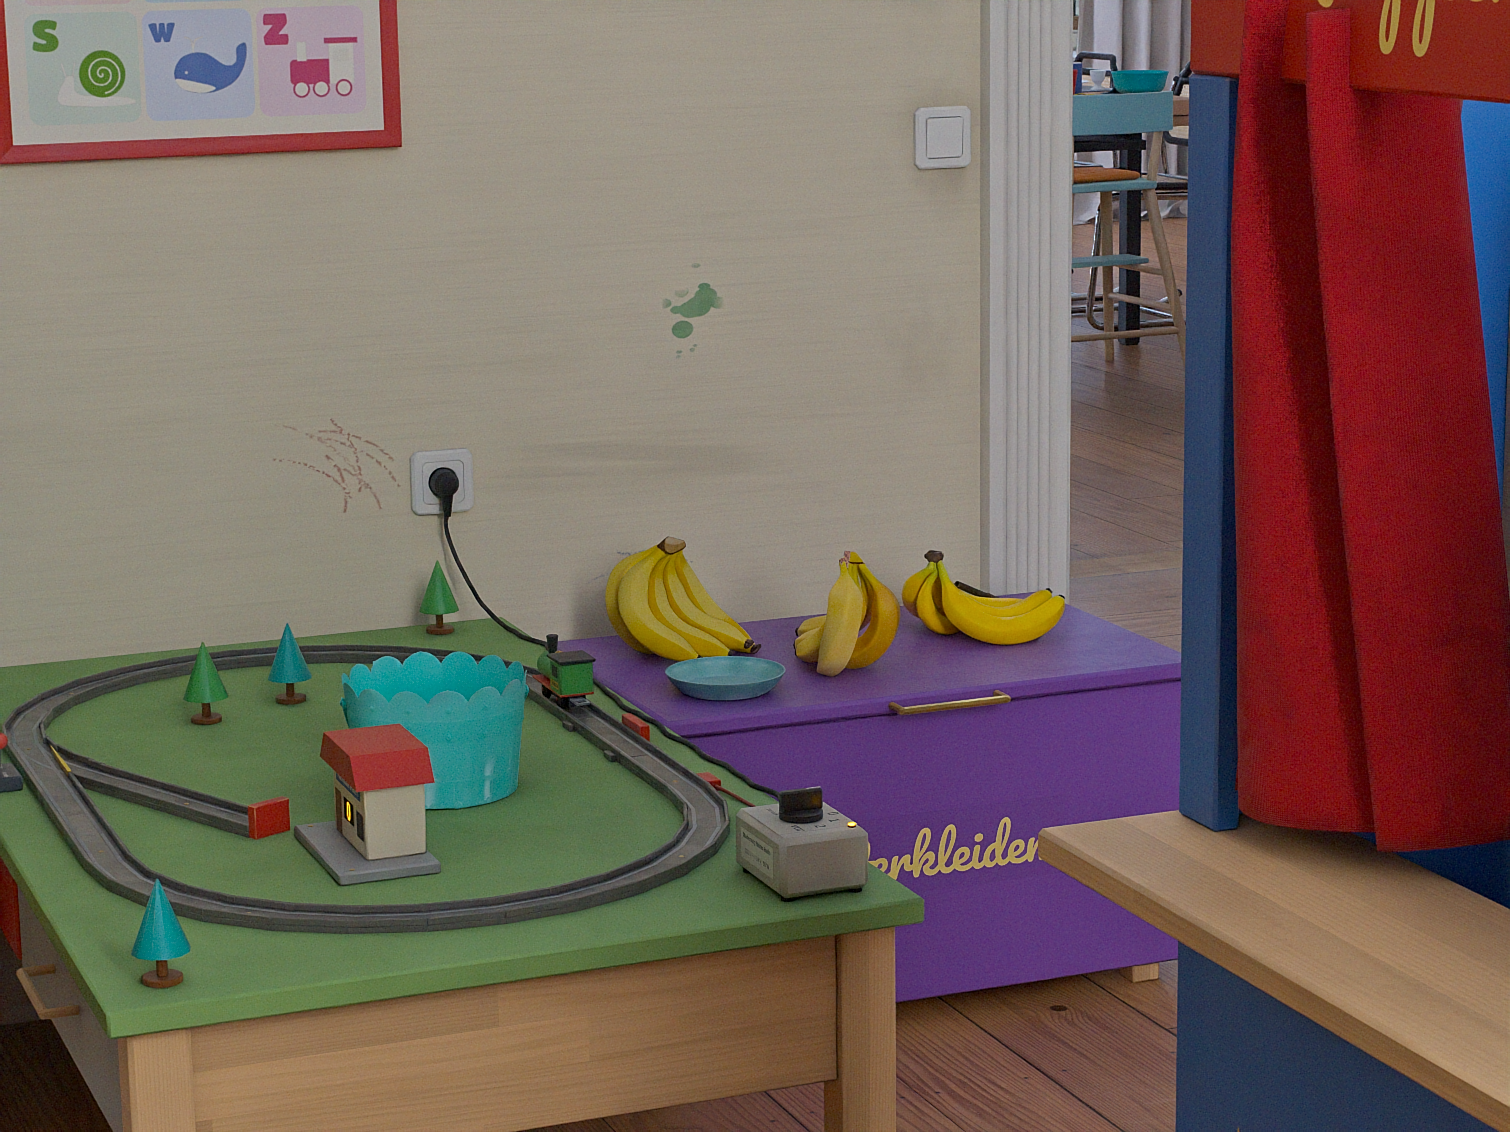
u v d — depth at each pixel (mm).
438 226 4051
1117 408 8597
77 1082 3813
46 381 3902
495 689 3274
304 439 4038
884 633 3967
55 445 3921
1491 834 1815
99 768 3432
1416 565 1782
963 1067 3821
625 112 4116
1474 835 1814
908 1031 3944
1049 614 4123
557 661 3622
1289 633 1829
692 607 4088
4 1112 3722
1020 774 3960
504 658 3927
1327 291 1744
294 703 3718
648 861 3072
